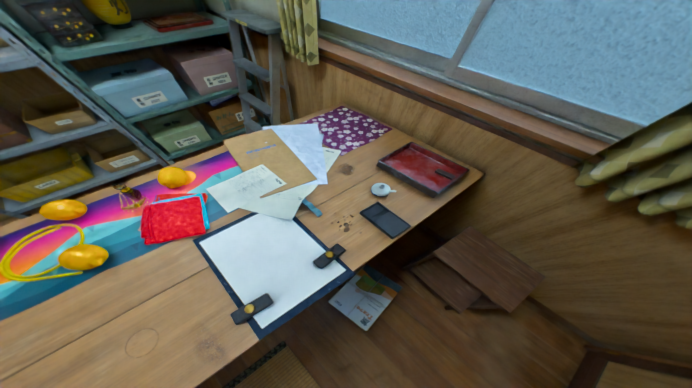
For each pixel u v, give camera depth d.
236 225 0.641
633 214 0.591
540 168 0.674
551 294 1.011
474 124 0.720
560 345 1.043
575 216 0.699
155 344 0.467
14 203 1.353
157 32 1.136
